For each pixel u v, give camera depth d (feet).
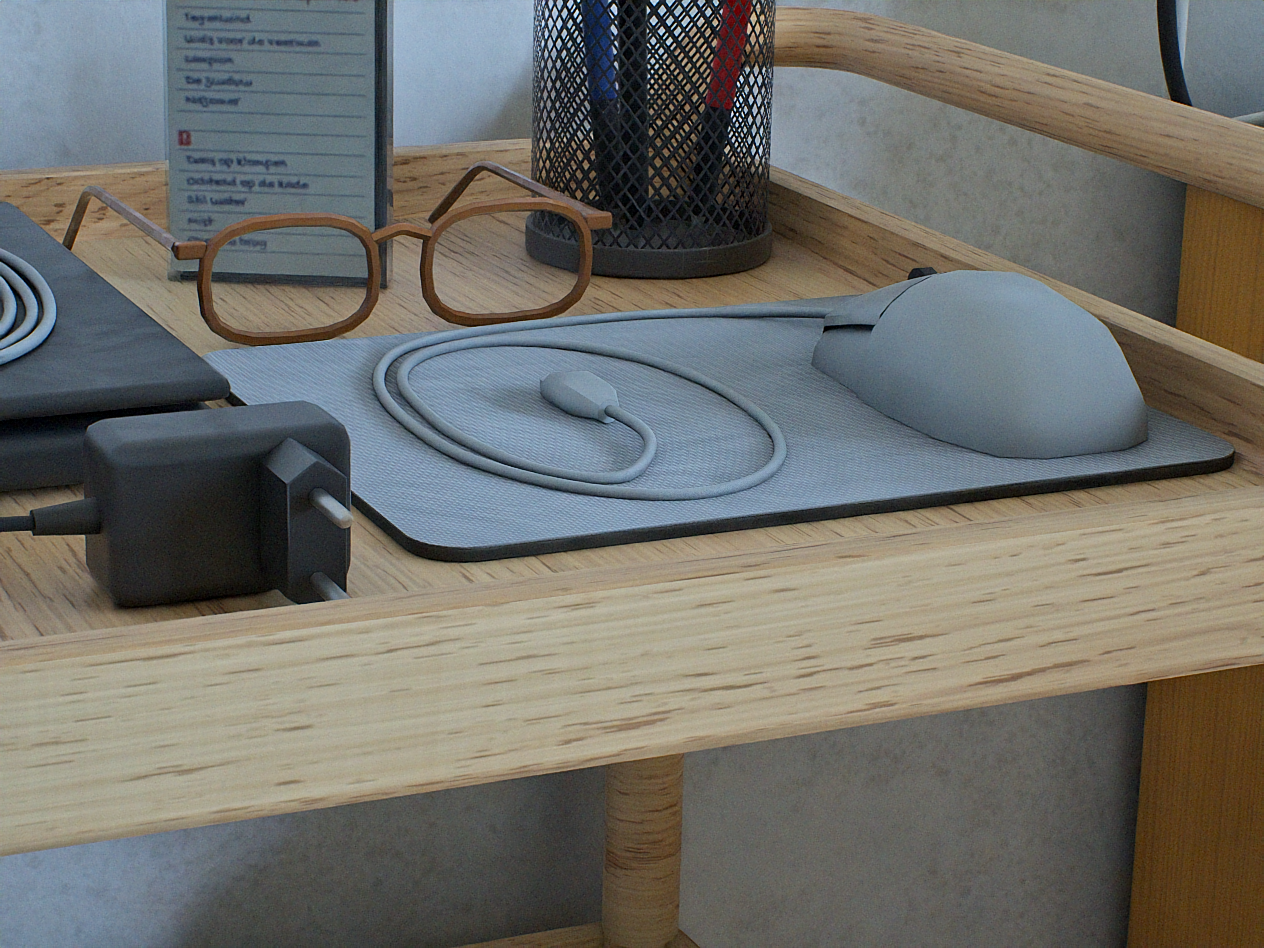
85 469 2.199
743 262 3.243
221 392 2.458
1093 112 3.074
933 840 4.235
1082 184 4.042
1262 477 2.568
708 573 2.070
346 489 2.148
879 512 2.442
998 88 3.232
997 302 2.619
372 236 2.911
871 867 4.202
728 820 4.080
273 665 1.948
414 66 3.596
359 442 2.554
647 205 3.251
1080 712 4.283
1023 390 2.551
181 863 3.753
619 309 3.077
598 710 2.061
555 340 2.868
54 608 2.179
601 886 4.023
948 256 3.042
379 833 3.859
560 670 2.039
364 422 2.612
